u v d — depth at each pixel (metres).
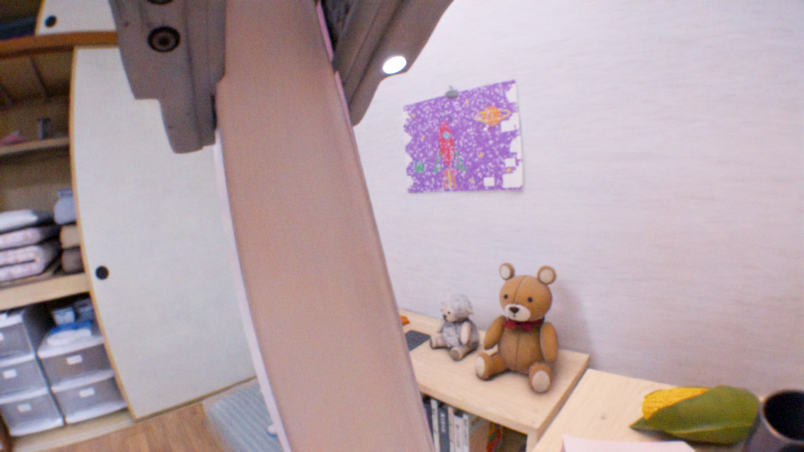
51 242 1.399
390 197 1.121
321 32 0.067
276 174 0.056
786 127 0.396
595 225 0.697
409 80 0.991
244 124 0.055
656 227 0.607
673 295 0.595
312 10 0.068
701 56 0.486
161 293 1.503
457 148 0.912
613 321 0.691
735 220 0.495
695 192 0.544
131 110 1.352
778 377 0.429
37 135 1.481
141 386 1.388
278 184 0.056
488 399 0.617
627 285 0.662
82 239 1.211
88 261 1.233
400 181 1.080
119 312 1.339
